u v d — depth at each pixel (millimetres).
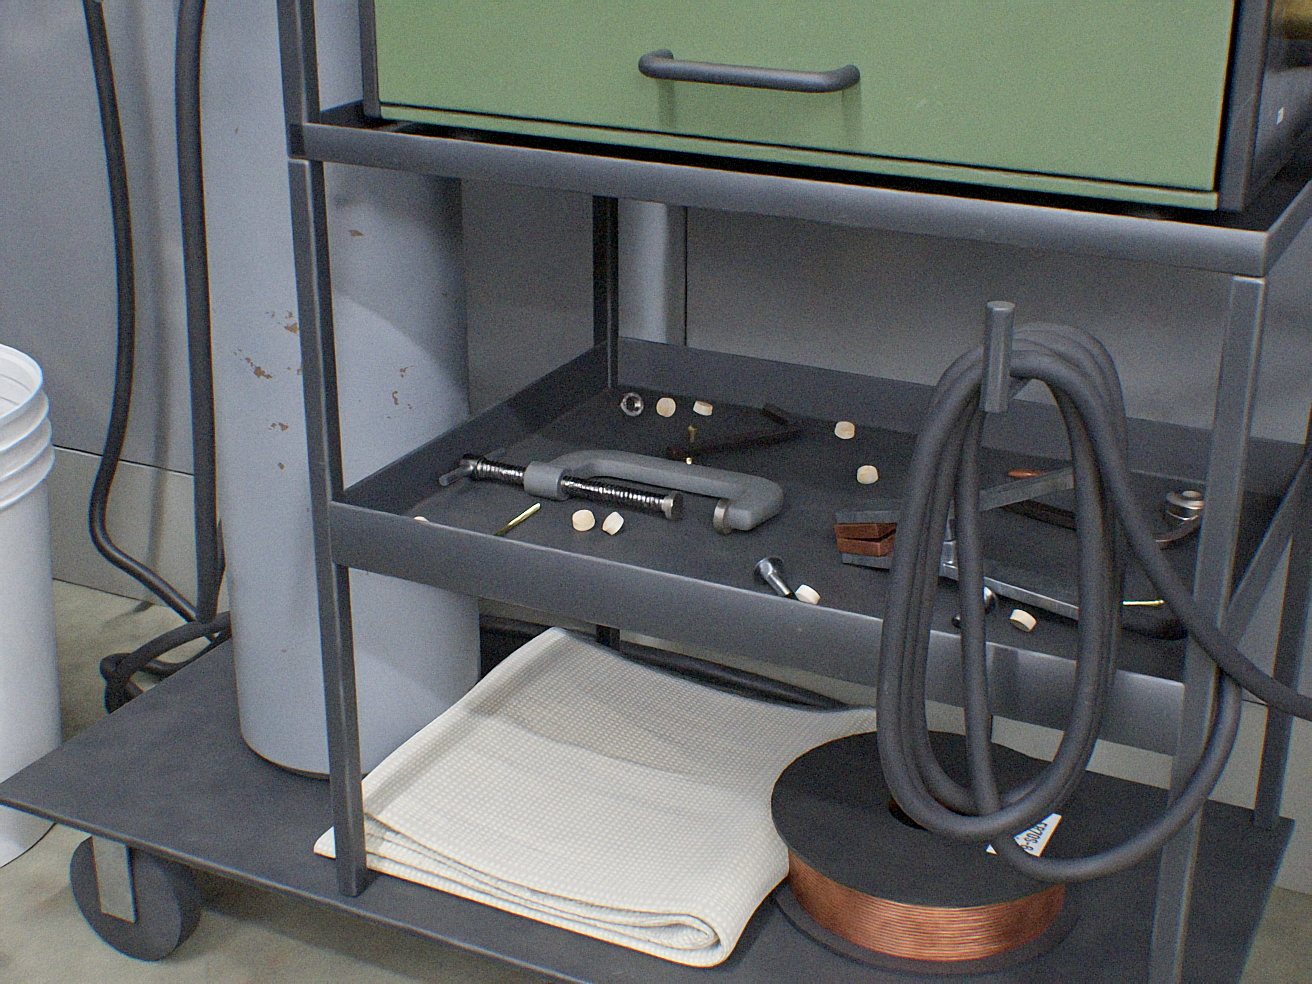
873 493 1220
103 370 1821
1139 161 871
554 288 1560
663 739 1338
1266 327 1309
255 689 1324
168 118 1682
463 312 1278
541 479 1195
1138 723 920
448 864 1205
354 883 1204
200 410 1111
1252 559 1038
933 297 1412
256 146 1162
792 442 1305
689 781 1288
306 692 1299
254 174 1170
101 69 1610
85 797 1319
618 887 1168
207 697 1453
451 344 1261
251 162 1168
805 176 988
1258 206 932
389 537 1094
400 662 1299
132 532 1876
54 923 1397
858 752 1268
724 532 1150
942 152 911
